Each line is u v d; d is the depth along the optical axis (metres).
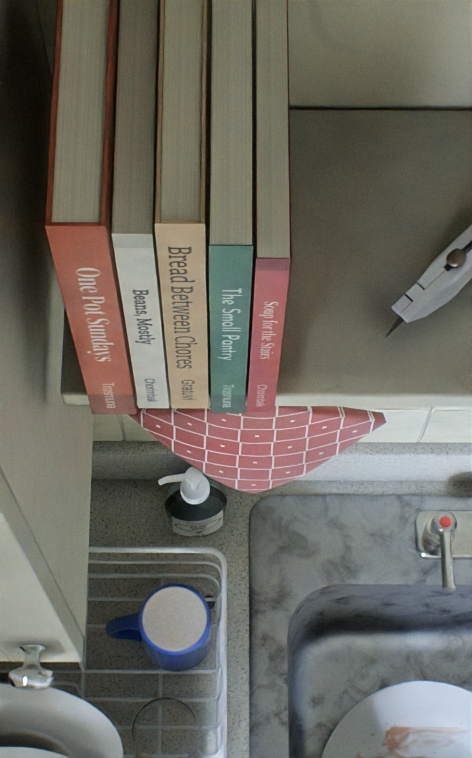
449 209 0.886
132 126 0.642
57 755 1.351
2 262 0.685
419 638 1.757
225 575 1.473
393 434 1.523
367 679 1.745
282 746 1.530
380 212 0.885
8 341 0.706
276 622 1.578
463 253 0.831
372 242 0.877
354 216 0.884
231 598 1.590
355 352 0.851
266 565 1.600
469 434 1.523
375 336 0.855
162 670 1.538
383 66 0.872
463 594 1.634
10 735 1.381
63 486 0.957
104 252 0.631
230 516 1.624
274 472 1.370
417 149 0.901
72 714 1.378
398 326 0.857
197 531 1.587
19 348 0.745
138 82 0.651
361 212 0.885
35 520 0.813
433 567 1.601
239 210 0.633
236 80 0.657
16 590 0.861
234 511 1.627
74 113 0.630
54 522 0.906
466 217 0.884
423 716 1.713
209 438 1.310
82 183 0.618
